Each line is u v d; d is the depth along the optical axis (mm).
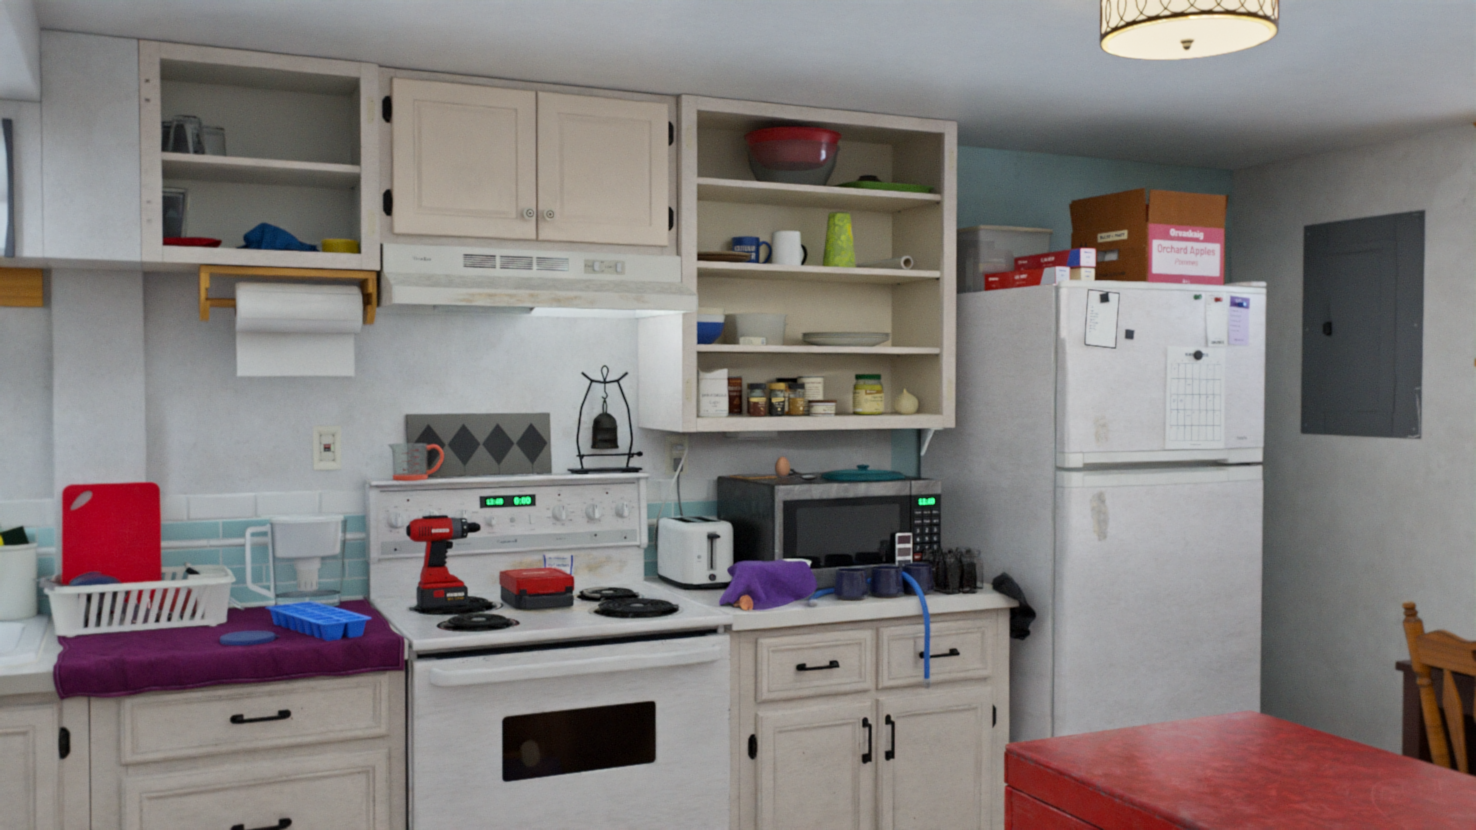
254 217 3265
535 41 2869
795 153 3602
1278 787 1116
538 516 3520
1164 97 3431
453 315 3483
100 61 2823
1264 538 4497
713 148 3776
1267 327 4475
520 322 3560
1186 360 3562
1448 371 3863
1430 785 1123
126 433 3118
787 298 3889
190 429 3222
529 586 3219
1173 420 3546
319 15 2669
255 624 2988
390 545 3352
